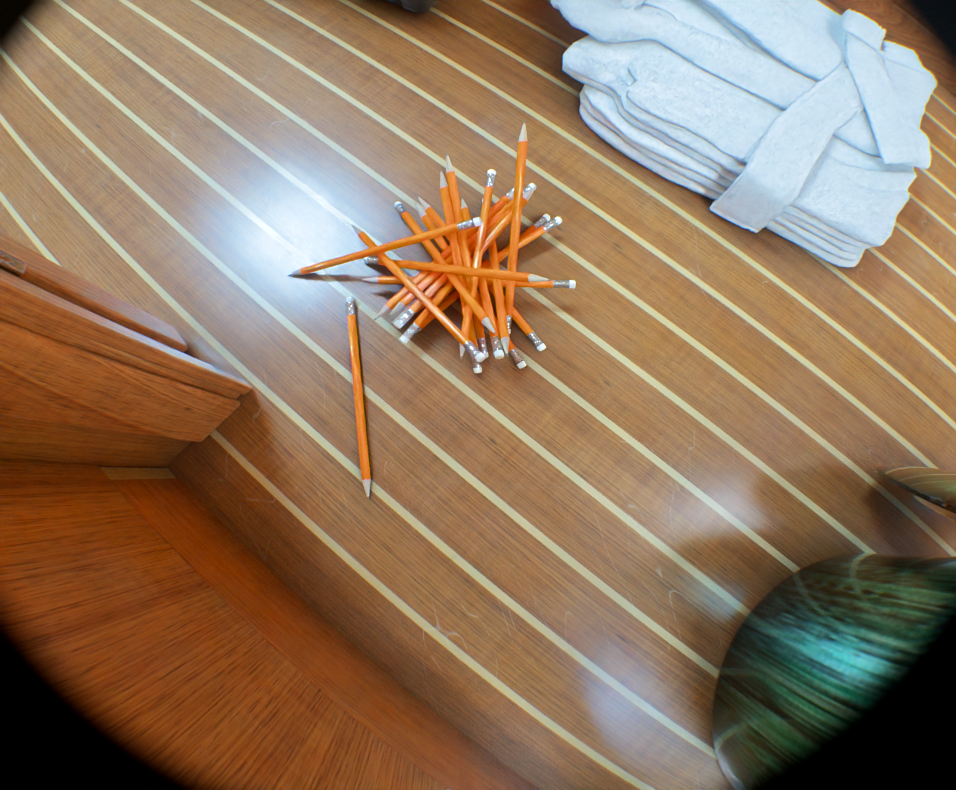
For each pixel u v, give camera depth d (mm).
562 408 418
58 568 198
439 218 436
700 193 480
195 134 492
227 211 465
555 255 461
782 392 428
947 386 434
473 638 363
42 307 189
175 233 457
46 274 253
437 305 415
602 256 462
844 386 431
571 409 418
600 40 458
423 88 516
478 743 339
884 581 284
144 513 302
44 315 193
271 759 189
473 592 373
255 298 440
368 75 520
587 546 386
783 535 391
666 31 454
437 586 374
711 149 433
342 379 420
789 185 405
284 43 533
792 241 470
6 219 459
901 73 478
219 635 250
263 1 555
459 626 365
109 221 460
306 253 454
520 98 515
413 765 259
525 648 362
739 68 442
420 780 248
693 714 347
